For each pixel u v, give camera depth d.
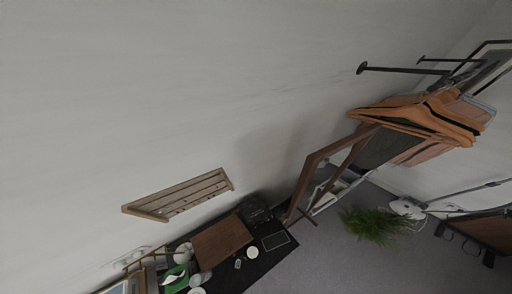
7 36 0.141
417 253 1.301
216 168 0.499
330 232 1.469
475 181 1.198
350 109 0.768
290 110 0.484
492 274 1.169
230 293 0.582
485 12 0.793
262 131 0.486
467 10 0.653
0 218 0.254
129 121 0.252
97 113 0.221
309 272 1.209
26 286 0.419
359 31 0.390
